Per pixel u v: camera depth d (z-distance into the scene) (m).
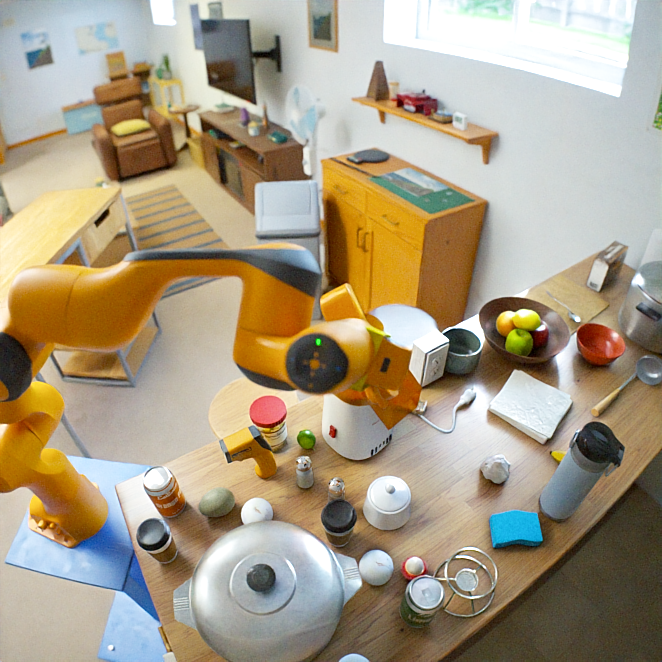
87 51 6.516
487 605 0.733
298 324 0.568
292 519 0.899
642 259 1.410
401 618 0.732
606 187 1.573
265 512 0.867
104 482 1.103
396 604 0.753
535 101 1.703
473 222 2.177
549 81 1.607
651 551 1.577
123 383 2.451
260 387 1.567
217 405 1.506
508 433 1.041
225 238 3.732
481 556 0.813
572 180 1.698
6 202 3.772
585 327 1.243
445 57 2.019
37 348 0.579
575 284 1.494
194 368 2.570
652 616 1.363
